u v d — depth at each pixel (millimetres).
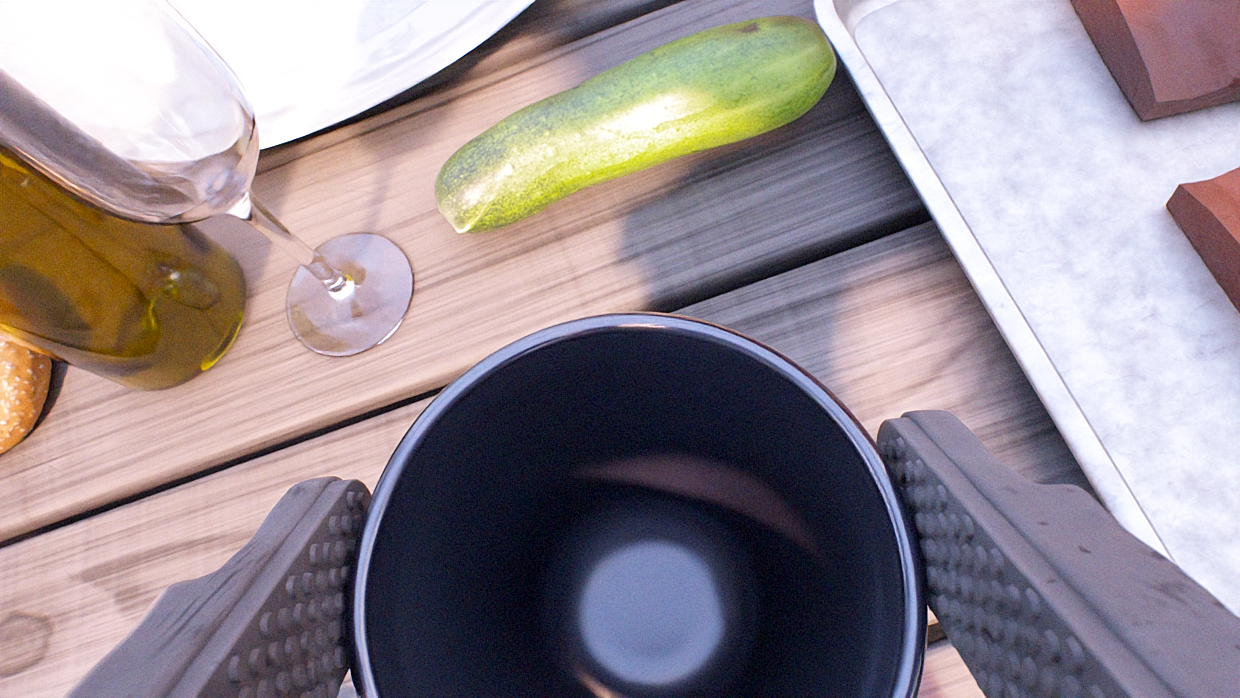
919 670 116
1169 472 282
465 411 139
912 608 118
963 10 358
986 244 320
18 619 335
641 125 327
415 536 142
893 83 351
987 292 294
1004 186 327
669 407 169
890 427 134
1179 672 72
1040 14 351
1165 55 313
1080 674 80
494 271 355
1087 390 295
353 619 123
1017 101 339
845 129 351
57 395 369
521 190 333
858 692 129
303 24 413
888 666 120
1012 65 345
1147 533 259
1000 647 99
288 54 408
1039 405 299
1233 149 317
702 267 340
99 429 360
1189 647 75
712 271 340
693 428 176
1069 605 83
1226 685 70
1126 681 73
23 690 325
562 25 396
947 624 117
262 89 400
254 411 351
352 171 386
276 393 352
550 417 164
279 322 364
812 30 321
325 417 348
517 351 136
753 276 348
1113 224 315
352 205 379
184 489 343
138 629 99
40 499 353
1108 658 76
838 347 319
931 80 349
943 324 315
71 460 357
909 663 116
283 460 340
